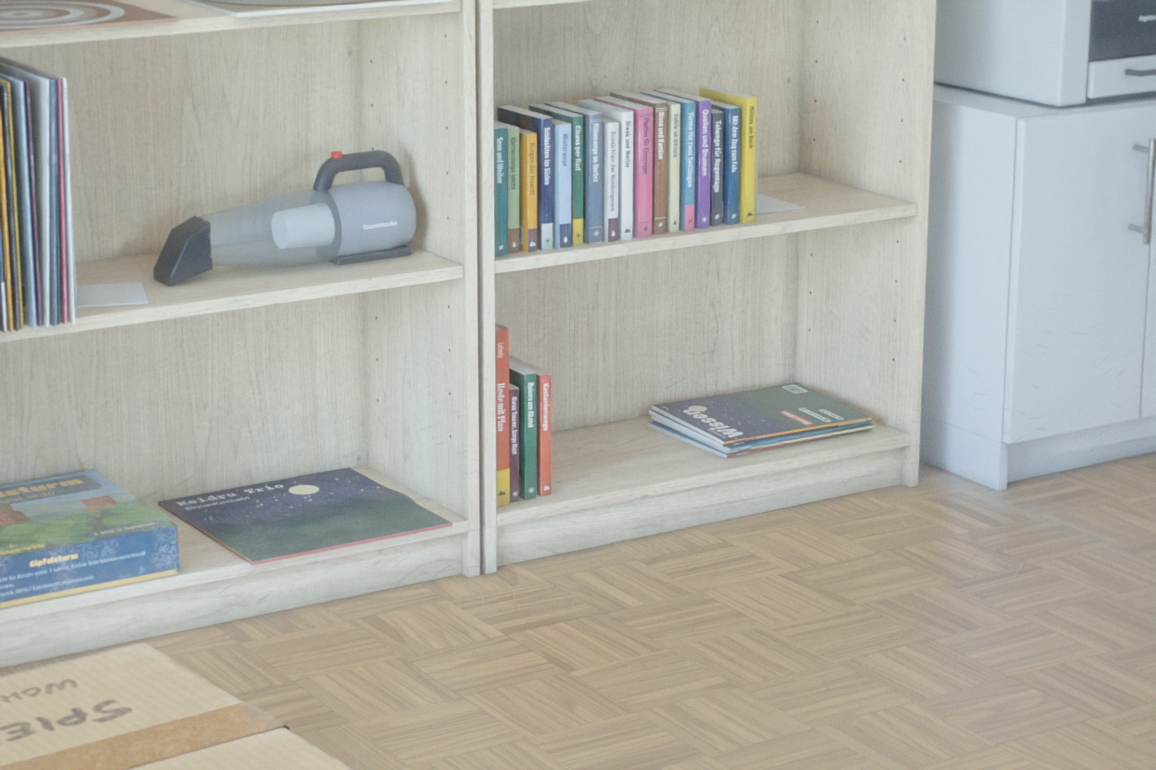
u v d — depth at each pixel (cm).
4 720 163.7
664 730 327.1
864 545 394.7
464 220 367.0
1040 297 412.9
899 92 410.2
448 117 366.7
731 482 405.1
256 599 365.1
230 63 376.5
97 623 352.9
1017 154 405.3
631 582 378.9
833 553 391.2
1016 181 406.4
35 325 334.4
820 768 316.0
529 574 382.2
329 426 398.8
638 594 374.1
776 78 428.5
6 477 372.7
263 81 379.9
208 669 346.5
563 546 390.9
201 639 357.0
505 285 409.9
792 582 379.0
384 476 398.2
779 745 322.6
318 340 394.4
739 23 422.1
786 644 355.4
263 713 164.6
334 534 370.6
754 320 437.5
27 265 333.1
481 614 366.3
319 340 394.5
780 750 321.1
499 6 362.5
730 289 433.3
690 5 416.3
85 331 374.1
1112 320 422.4
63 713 164.7
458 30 360.9
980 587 377.0
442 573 380.6
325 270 365.9
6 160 327.4
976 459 423.8
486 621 363.7
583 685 341.2
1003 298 412.6
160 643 355.5
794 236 437.9
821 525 403.7
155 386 381.9
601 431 421.3
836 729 327.4
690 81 419.6
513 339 412.9
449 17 362.5
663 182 386.8
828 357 435.6
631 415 428.5
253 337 388.5
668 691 339.3
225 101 377.5
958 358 424.1
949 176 419.6
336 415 399.1
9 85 325.6
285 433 395.1
